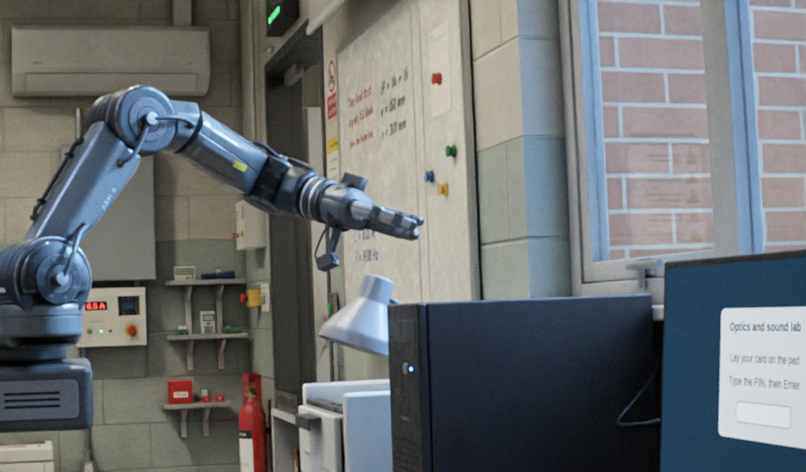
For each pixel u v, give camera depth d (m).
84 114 5.613
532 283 2.520
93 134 1.551
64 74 5.392
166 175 5.702
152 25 5.722
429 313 1.860
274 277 5.139
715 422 1.502
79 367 1.544
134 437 5.590
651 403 1.953
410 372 1.894
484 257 2.763
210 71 5.786
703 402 1.532
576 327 1.924
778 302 1.386
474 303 1.880
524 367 1.897
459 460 1.859
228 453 5.704
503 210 2.647
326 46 4.160
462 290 2.852
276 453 3.792
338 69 3.930
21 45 5.338
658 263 2.107
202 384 5.691
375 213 1.613
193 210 5.727
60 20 5.605
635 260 2.283
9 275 1.448
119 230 5.505
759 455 1.404
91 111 1.595
